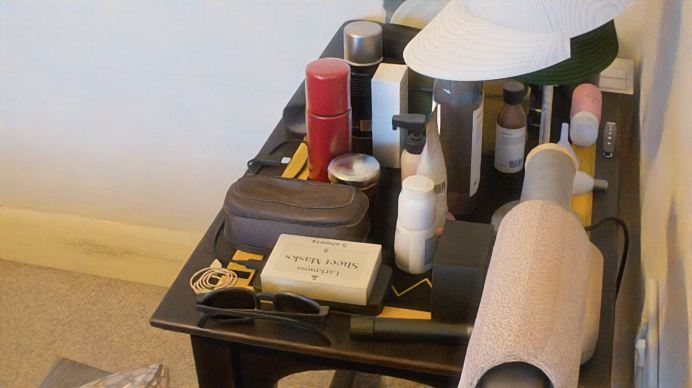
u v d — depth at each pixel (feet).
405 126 3.581
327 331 3.074
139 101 5.840
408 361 2.944
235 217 3.372
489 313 1.796
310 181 3.478
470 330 2.917
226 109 5.701
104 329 6.179
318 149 3.718
